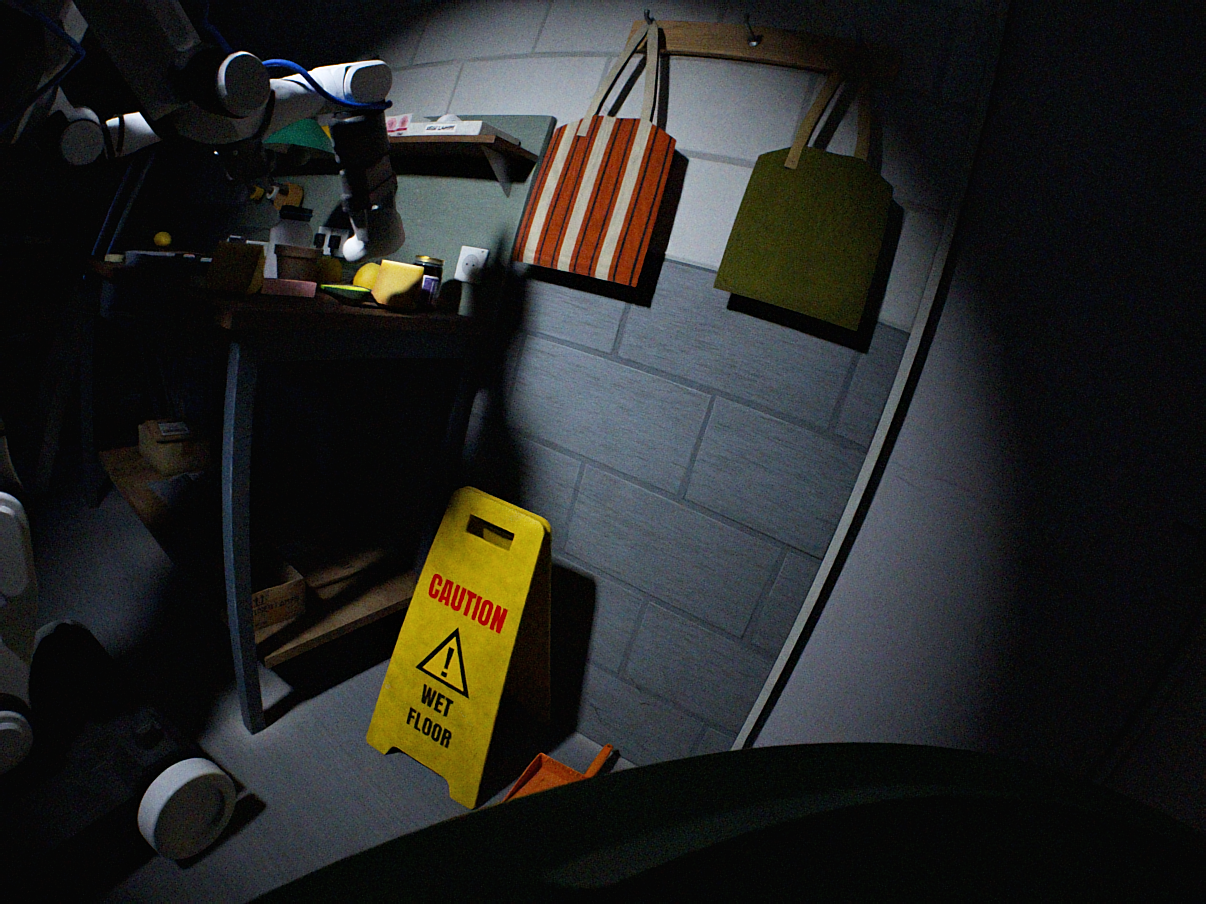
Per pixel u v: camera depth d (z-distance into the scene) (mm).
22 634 523
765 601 1104
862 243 823
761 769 230
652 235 1035
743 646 1145
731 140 921
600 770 1290
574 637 1325
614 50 959
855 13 747
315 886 125
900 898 173
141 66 304
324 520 1546
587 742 1370
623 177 960
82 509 1431
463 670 1059
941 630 1001
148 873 634
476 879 147
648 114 908
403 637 1096
